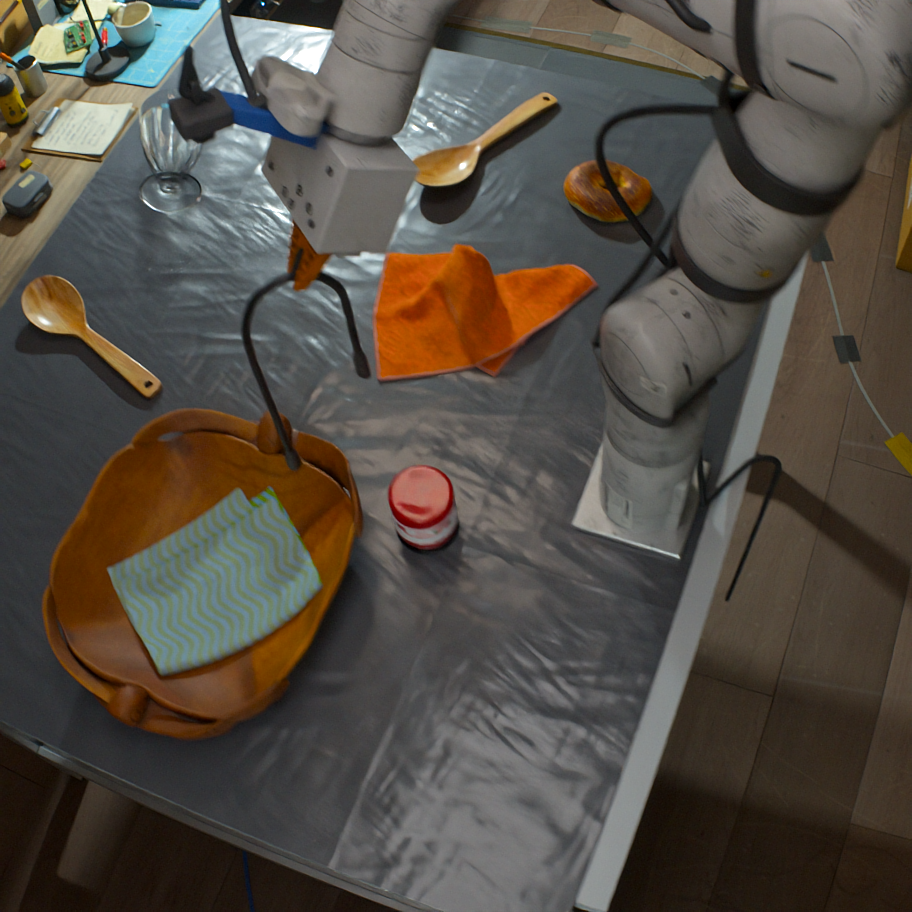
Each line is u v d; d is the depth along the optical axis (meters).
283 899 1.728
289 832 1.017
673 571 1.127
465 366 1.257
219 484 1.172
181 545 1.152
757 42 0.510
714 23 0.525
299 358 1.279
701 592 1.118
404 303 1.295
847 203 2.378
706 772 1.797
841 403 2.127
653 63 2.624
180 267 1.357
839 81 0.489
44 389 1.280
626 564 1.134
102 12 1.704
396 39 0.709
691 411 0.968
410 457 1.208
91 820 1.802
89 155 1.543
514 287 1.303
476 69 1.504
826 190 0.637
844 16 0.463
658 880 1.714
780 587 1.950
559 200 1.375
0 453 1.240
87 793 1.826
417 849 1.004
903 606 1.918
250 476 1.162
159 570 1.136
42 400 1.272
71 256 1.381
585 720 1.057
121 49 1.644
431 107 1.470
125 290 1.345
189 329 1.309
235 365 1.279
